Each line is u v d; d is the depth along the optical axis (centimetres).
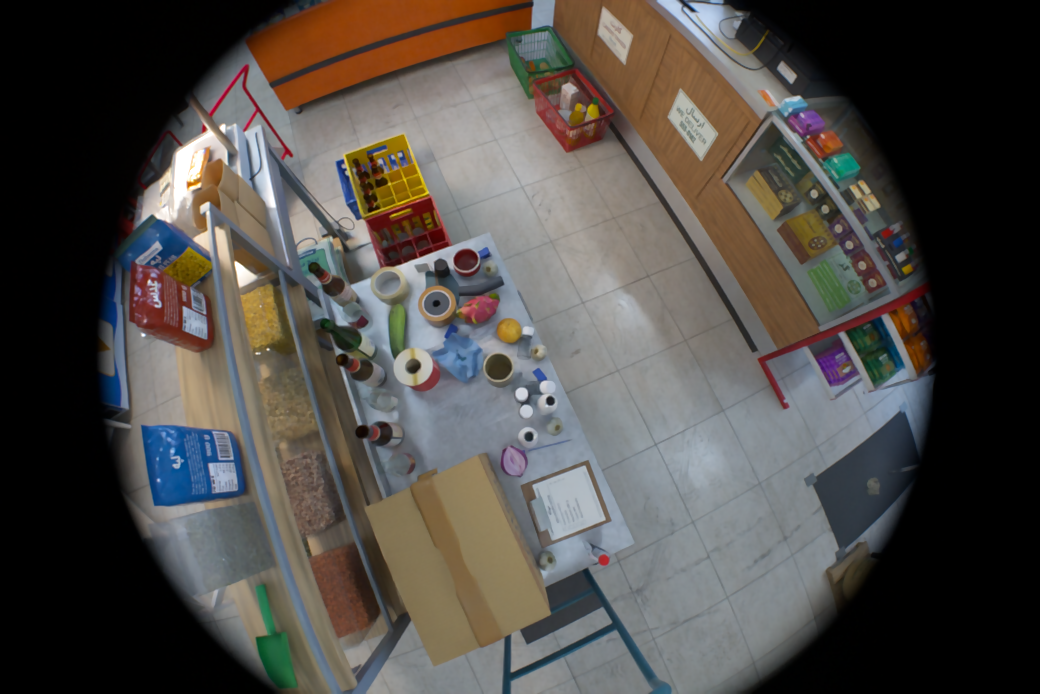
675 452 172.5
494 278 106.1
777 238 147.1
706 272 196.2
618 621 97.3
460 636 64.3
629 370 182.8
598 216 206.0
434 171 213.6
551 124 215.5
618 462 171.5
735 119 132.5
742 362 184.3
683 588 156.2
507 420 99.2
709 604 154.0
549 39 247.5
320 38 183.4
